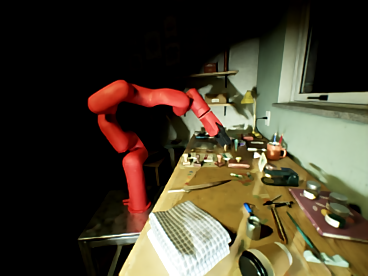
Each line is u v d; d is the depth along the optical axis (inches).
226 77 63.78
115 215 30.44
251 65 64.43
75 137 92.83
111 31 72.91
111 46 74.75
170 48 69.34
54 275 40.64
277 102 44.03
